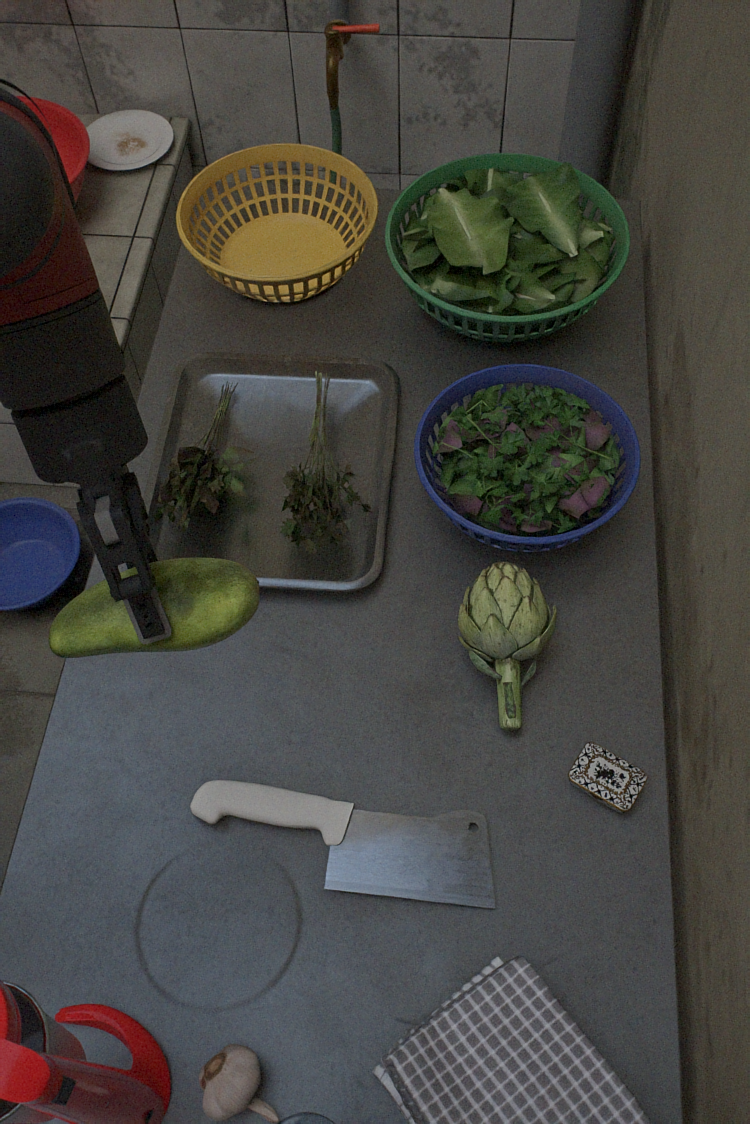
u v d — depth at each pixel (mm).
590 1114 782
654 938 911
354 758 1005
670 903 926
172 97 2036
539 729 1015
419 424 1114
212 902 938
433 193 1421
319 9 1854
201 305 1324
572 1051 807
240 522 1150
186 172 2128
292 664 1059
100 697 1046
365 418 1221
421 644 1066
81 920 933
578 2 1797
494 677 1006
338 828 949
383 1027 880
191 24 1902
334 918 928
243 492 1123
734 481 901
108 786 997
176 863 957
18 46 1975
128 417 658
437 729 1018
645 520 1137
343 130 2061
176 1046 877
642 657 1051
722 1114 805
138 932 926
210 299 1330
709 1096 845
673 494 1154
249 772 1001
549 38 1858
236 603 719
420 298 1282
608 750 980
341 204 1367
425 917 926
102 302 637
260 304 1322
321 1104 852
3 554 2039
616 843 955
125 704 1041
